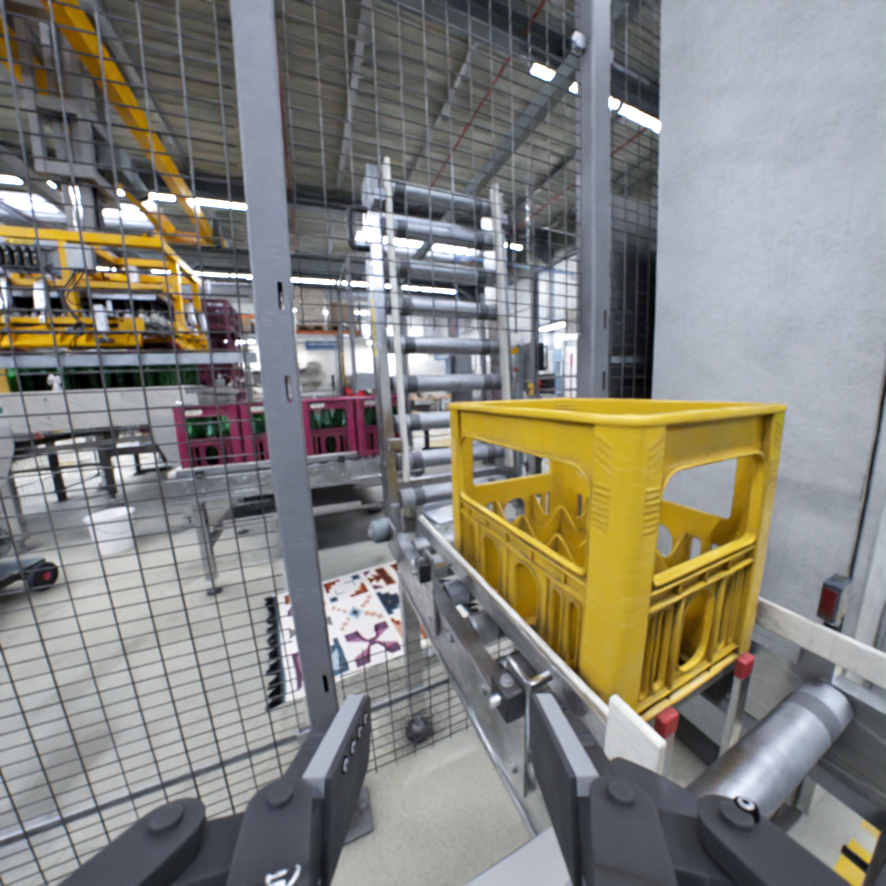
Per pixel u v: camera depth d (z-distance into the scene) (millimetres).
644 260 868
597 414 296
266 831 52
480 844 683
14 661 1197
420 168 6235
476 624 530
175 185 3802
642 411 552
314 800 64
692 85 684
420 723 945
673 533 518
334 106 4690
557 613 403
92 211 2565
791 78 539
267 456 1746
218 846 53
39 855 656
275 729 953
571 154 5906
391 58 3996
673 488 840
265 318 513
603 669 312
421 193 875
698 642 403
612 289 872
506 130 5304
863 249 491
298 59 3966
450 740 915
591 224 753
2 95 4027
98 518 2175
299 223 8095
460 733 935
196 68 3944
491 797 771
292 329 532
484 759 860
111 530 2080
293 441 556
